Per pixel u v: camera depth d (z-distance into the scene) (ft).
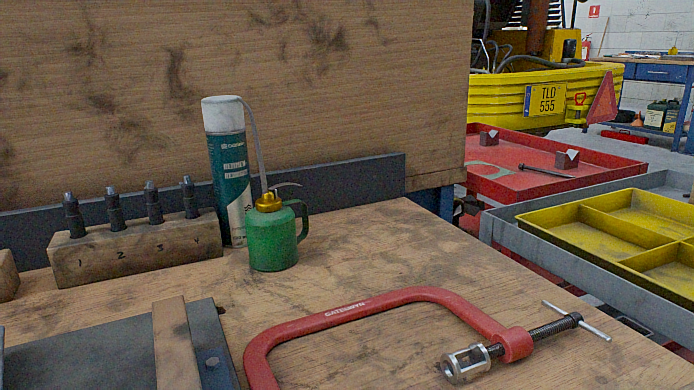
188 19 2.434
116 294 2.116
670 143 15.410
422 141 3.319
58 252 2.114
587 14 24.961
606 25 23.924
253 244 2.238
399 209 3.018
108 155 2.469
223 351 1.626
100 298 2.088
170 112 2.536
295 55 2.736
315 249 2.496
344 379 1.554
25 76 2.210
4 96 2.199
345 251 2.462
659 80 14.372
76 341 1.732
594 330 1.654
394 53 3.010
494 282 2.117
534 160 4.680
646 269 2.359
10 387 1.511
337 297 2.036
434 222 2.797
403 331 1.792
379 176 3.097
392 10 2.912
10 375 1.565
